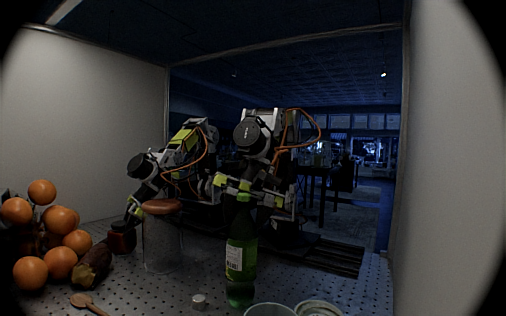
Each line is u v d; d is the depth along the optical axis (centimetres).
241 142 44.4
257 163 49.2
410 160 50.9
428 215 25.4
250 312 32.4
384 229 348.9
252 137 43.8
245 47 90.3
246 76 712.5
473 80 13.0
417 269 27.3
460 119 16.0
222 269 60.9
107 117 92.5
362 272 60.8
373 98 909.1
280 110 50.7
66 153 80.1
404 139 64.9
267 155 50.4
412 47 54.4
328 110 1160.3
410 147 53.0
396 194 66.8
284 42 82.0
